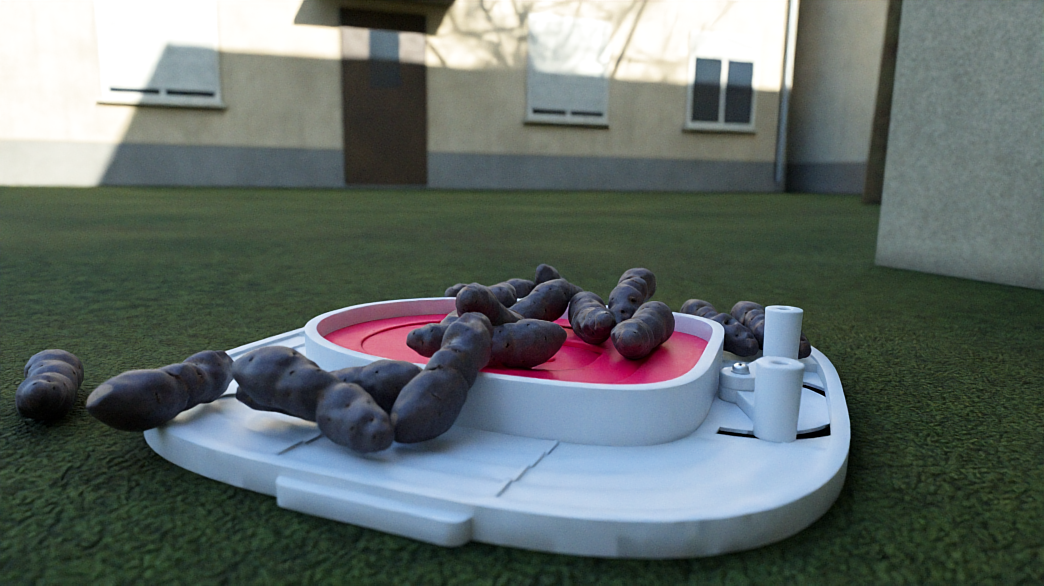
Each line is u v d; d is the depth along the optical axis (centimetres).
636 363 53.0
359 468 35.7
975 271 122.8
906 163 135.3
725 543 30.9
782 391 41.5
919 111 132.0
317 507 33.7
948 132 126.5
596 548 30.4
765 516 31.4
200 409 44.3
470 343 41.9
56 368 47.7
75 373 48.8
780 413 41.8
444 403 38.6
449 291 73.2
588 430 41.2
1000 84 117.1
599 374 49.8
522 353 49.6
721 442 41.4
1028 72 112.7
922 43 130.8
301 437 40.5
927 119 130.5
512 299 63.9
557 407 41.5
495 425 43.1
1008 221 116.8
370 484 33.2
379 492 33.1
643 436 41.2
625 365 52.4
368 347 56.6
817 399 50.8
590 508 31.2
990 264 120.1
